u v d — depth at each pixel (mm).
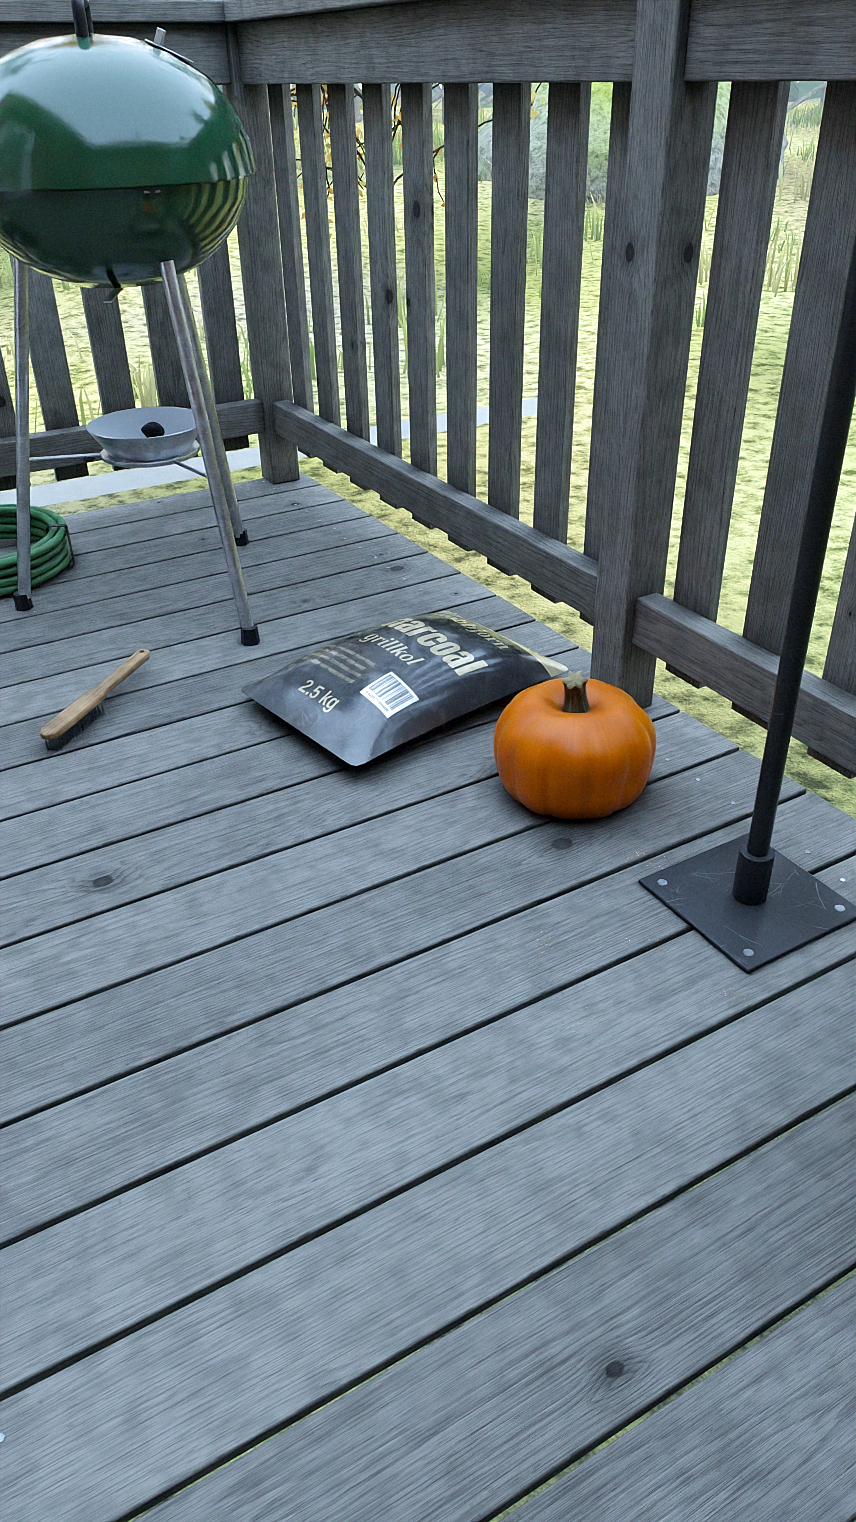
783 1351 809
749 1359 804
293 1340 823
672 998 1117
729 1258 872
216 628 1884
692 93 1187
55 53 1455
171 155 1475
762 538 1317
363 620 1900
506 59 1414
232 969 1165
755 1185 928
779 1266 866
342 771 1491
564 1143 969
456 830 1370
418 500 1968
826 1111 993
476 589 2004
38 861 1332
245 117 2141
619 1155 957
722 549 1398
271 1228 903
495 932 1207
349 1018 1101
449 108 1617
